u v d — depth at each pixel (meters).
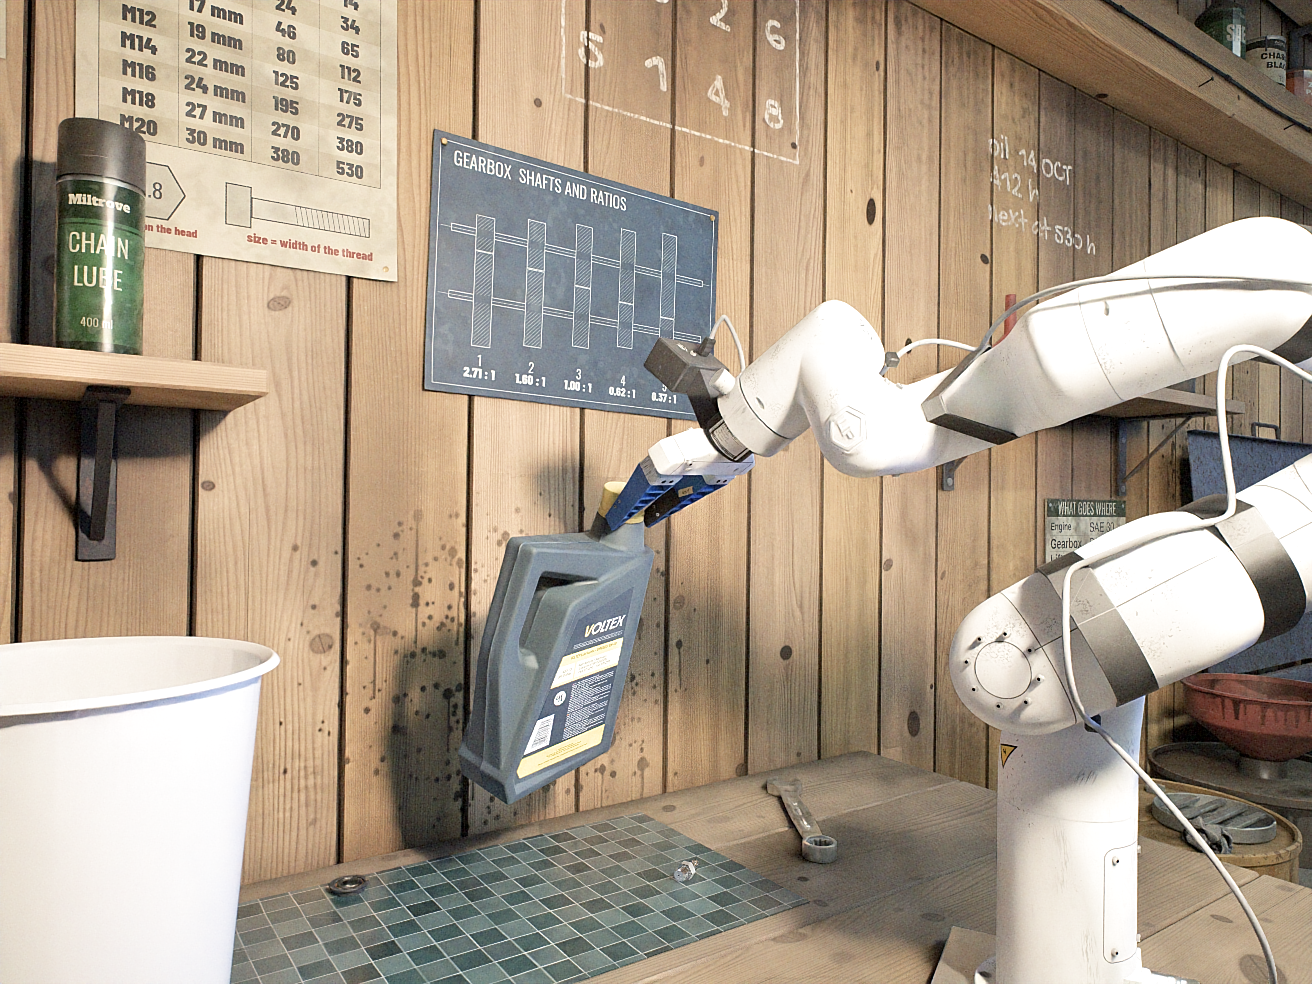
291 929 0.786
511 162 1.055
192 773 0.589
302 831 0.920
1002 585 1.626
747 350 1.272
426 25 1.000
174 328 0.853
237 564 0.885
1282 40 2.056
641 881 0.896
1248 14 2.236
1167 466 1.987
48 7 0.796
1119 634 0.523
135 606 0.833
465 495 1.025
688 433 0.772
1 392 0.745
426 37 1.000
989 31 1.559
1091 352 0.569
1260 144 2.022
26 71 0.790
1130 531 0.533
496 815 1.046
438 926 0.795
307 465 0.924
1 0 0.774
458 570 1.020
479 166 1.032
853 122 1.400
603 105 1.134
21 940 0.527
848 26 1.394
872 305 1.425
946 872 0.934
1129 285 0.559
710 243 1.230
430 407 1.001
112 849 0.550
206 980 0.619
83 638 0.754
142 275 0.753
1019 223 1.660
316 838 0.928
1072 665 0.545
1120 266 1.875
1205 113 1.868
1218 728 1.531
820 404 0.686
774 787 1.169
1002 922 0.654
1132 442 1.902
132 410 0.832
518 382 1.060
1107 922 0.610
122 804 0.552
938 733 1.520
